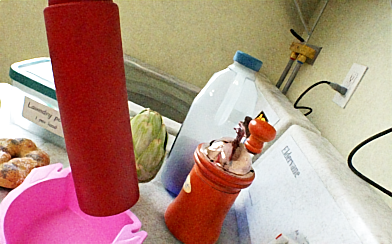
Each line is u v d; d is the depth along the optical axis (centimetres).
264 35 121.0
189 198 37.2
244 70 42.0
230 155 34.8
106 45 19.3
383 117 52.6
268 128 26.0
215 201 35.8
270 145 59.4
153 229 37.9
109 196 21.8
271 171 49.2
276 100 71.0
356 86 65.4
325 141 52.0
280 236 31.5
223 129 42.0
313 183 37.7
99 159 20.8
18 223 26.7
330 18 96.8
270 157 52.8
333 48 85.8
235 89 40.3
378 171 48.4
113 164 21.4
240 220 47.3
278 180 45.5
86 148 20.4
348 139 61.1
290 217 37.0
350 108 65.0
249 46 122.9
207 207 36.2
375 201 33.1
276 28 119.7
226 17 119.4
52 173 31.3
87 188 21.5
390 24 61.0
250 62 41.3
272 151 53.7
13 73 39.9
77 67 18.7
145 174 38.3
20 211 27.0
